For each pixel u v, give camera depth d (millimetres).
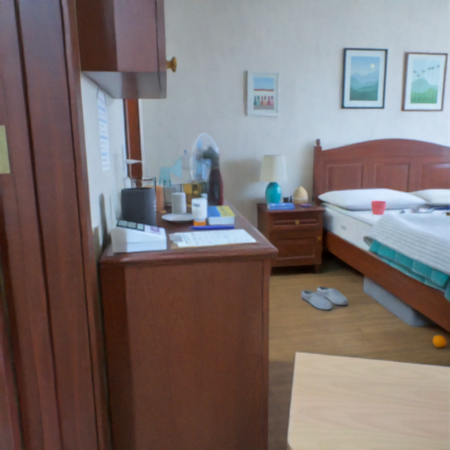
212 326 1025
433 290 1951
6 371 805
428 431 828
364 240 2518
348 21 3322
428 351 2066
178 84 3207
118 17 874
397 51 3435
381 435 819
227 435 1093
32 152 769
